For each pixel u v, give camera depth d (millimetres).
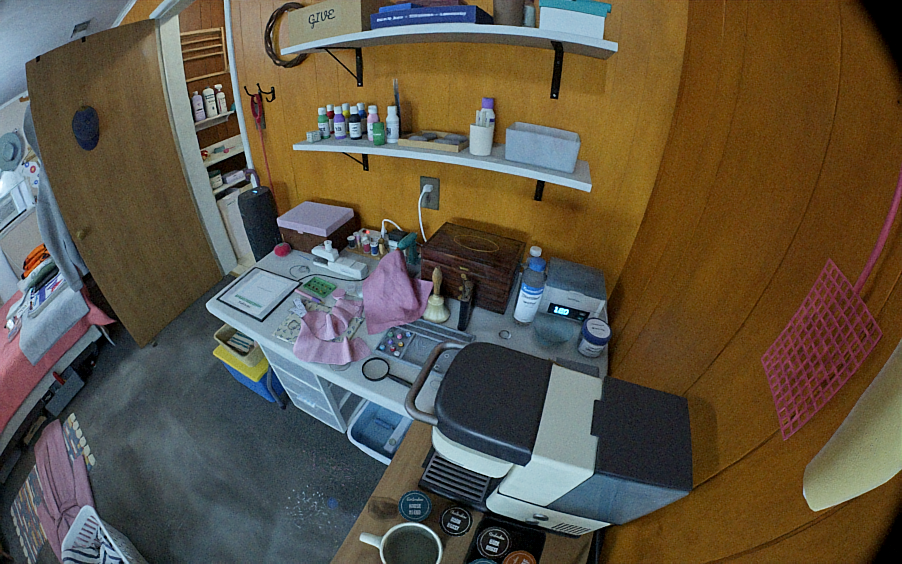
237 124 2192
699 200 401
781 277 179
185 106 1420
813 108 97
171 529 795
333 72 848
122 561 520
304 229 1022
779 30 101
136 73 974
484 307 857
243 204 1075
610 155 681
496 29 454
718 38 259
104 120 925
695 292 378
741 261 261
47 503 521
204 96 1720
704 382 291
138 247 1418
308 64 856
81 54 579
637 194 703
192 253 1839
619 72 542
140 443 1076
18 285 1085
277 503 1010
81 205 969
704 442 244
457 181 930
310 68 864
